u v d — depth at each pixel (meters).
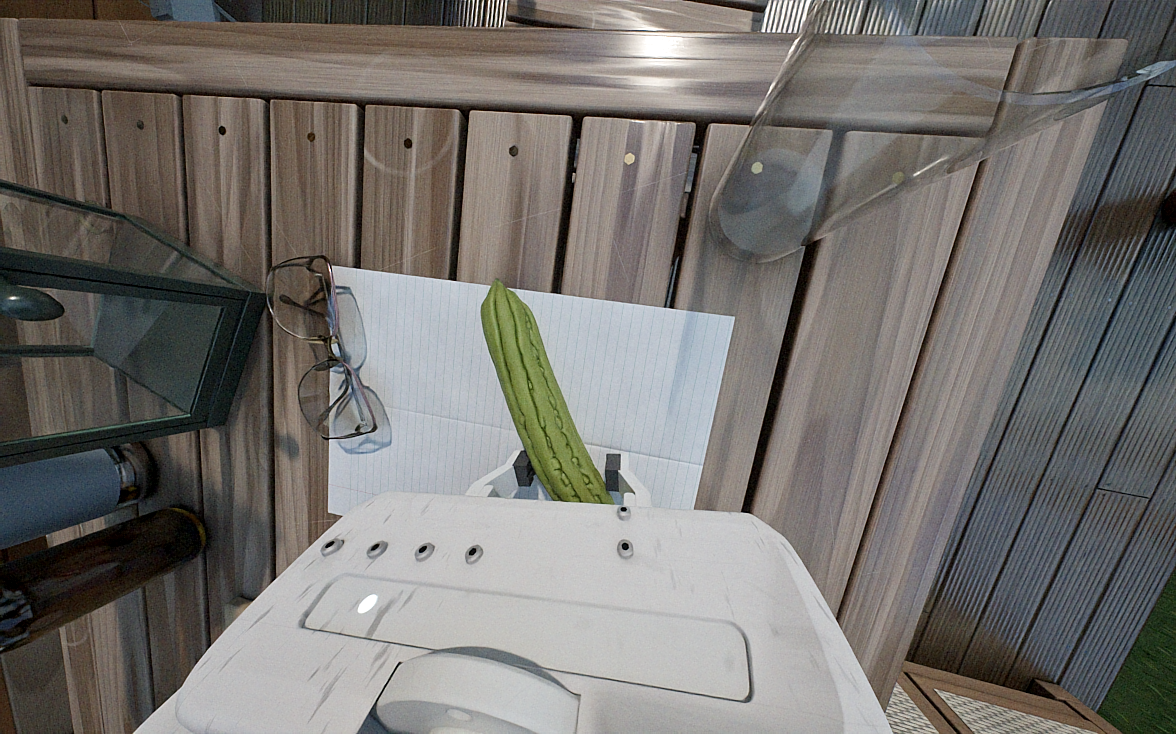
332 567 0.094
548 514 0.108
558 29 0.150
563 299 0.166
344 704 0.062
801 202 0.144
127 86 0.188
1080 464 0.767
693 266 0.155
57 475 0.183
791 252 0.148
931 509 0.154
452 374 0.181
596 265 0.162
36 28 0.190
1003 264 0.137
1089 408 0.748
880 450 0.154
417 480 0.194
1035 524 0.799
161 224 0.197
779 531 0.167
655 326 0.161
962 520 0.822
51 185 0.205
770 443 0.162
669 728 0.052
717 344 0.158
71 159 0.200
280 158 0.179
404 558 0.095
